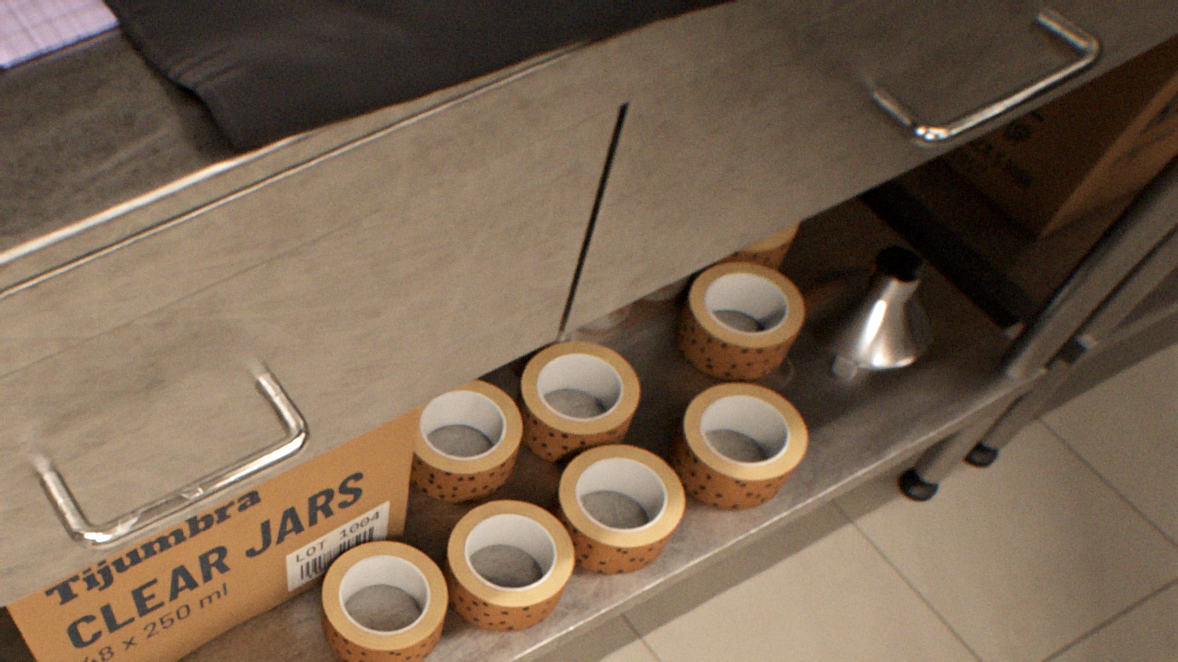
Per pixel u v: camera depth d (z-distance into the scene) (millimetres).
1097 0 535
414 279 440
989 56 524
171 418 433
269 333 422
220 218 349
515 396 1111
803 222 1199
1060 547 1265
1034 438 1331
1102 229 1181
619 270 513
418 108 354
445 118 363
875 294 1084
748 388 1044
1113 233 950
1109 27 563
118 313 360
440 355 494
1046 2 512
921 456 1263
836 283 1125
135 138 340
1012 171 1168
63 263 332
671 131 447
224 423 453
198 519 822
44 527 449
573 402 1105
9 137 342
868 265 1094
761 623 1236
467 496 1048
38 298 338
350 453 865
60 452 416
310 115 331
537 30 340
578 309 523
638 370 1119
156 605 892
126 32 361
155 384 412
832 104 489
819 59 457
